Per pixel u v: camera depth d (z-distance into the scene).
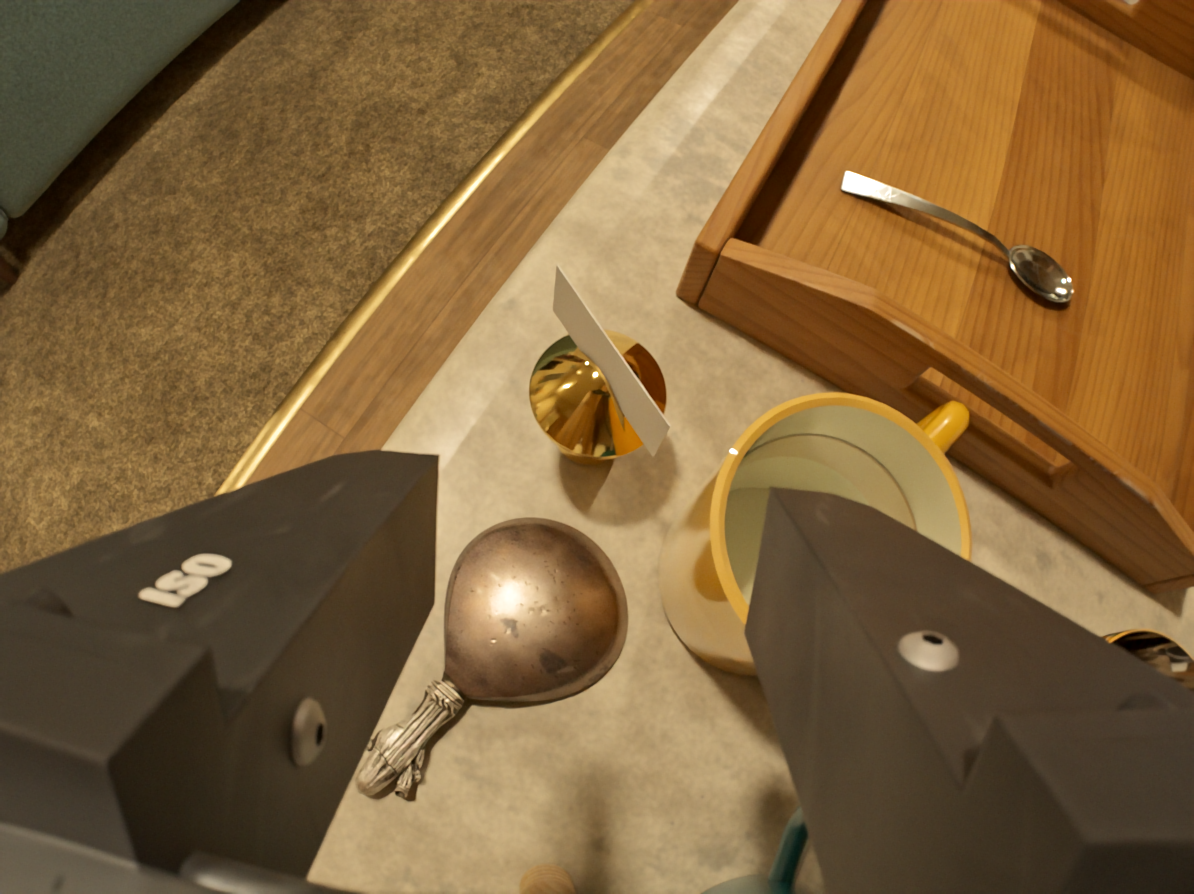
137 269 1.301
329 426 1.236
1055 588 0.298
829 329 0.285
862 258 0.330
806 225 0.333
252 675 0.051
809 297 0.275
